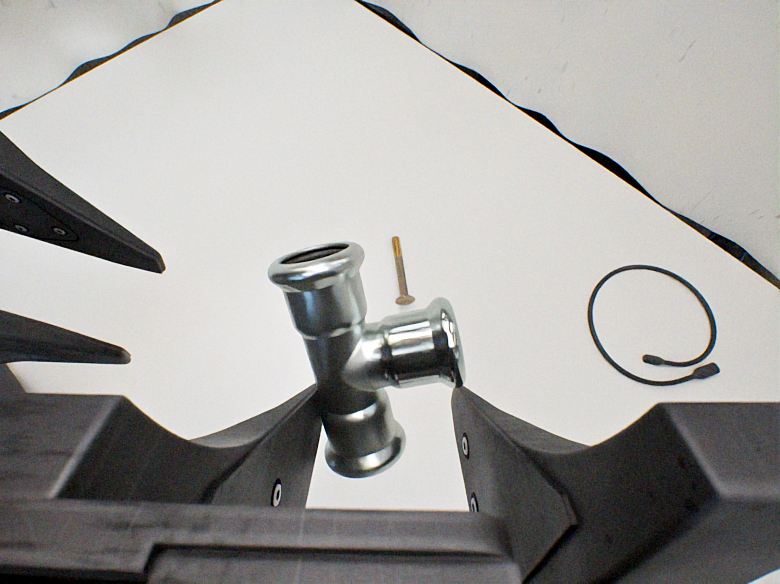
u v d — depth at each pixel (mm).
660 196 590
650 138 560
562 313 520
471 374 484
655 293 537
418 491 432
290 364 478
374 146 612
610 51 511
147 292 505
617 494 50
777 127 441
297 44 693
